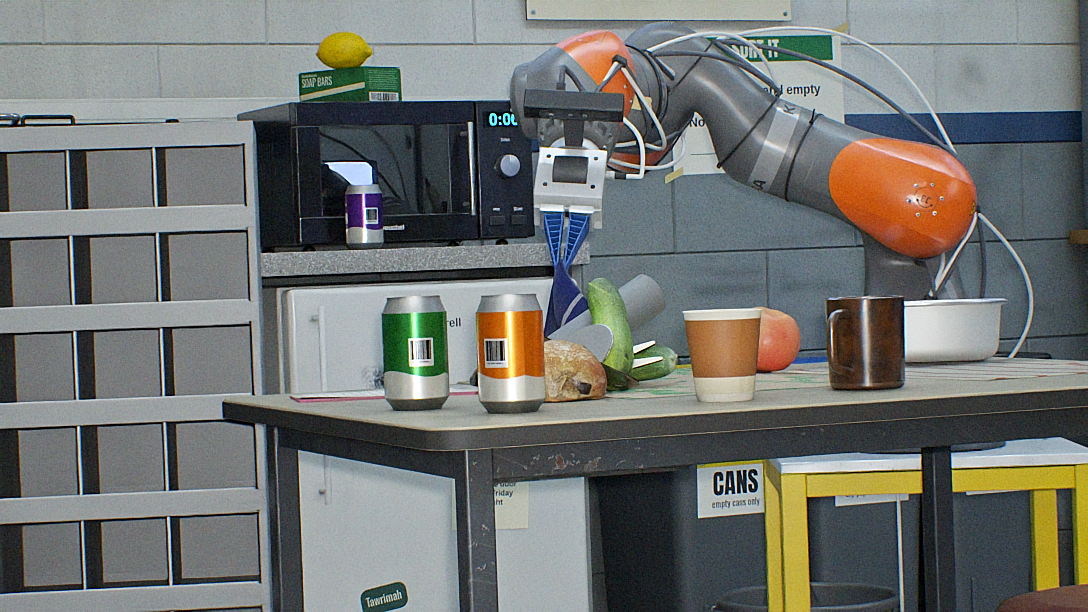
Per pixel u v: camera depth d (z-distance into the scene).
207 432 3.319
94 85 4.761
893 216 3.536
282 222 4.538
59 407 3.000
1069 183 5.669
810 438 2.469
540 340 2.432
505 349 2.414
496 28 5.096
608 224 5.200
